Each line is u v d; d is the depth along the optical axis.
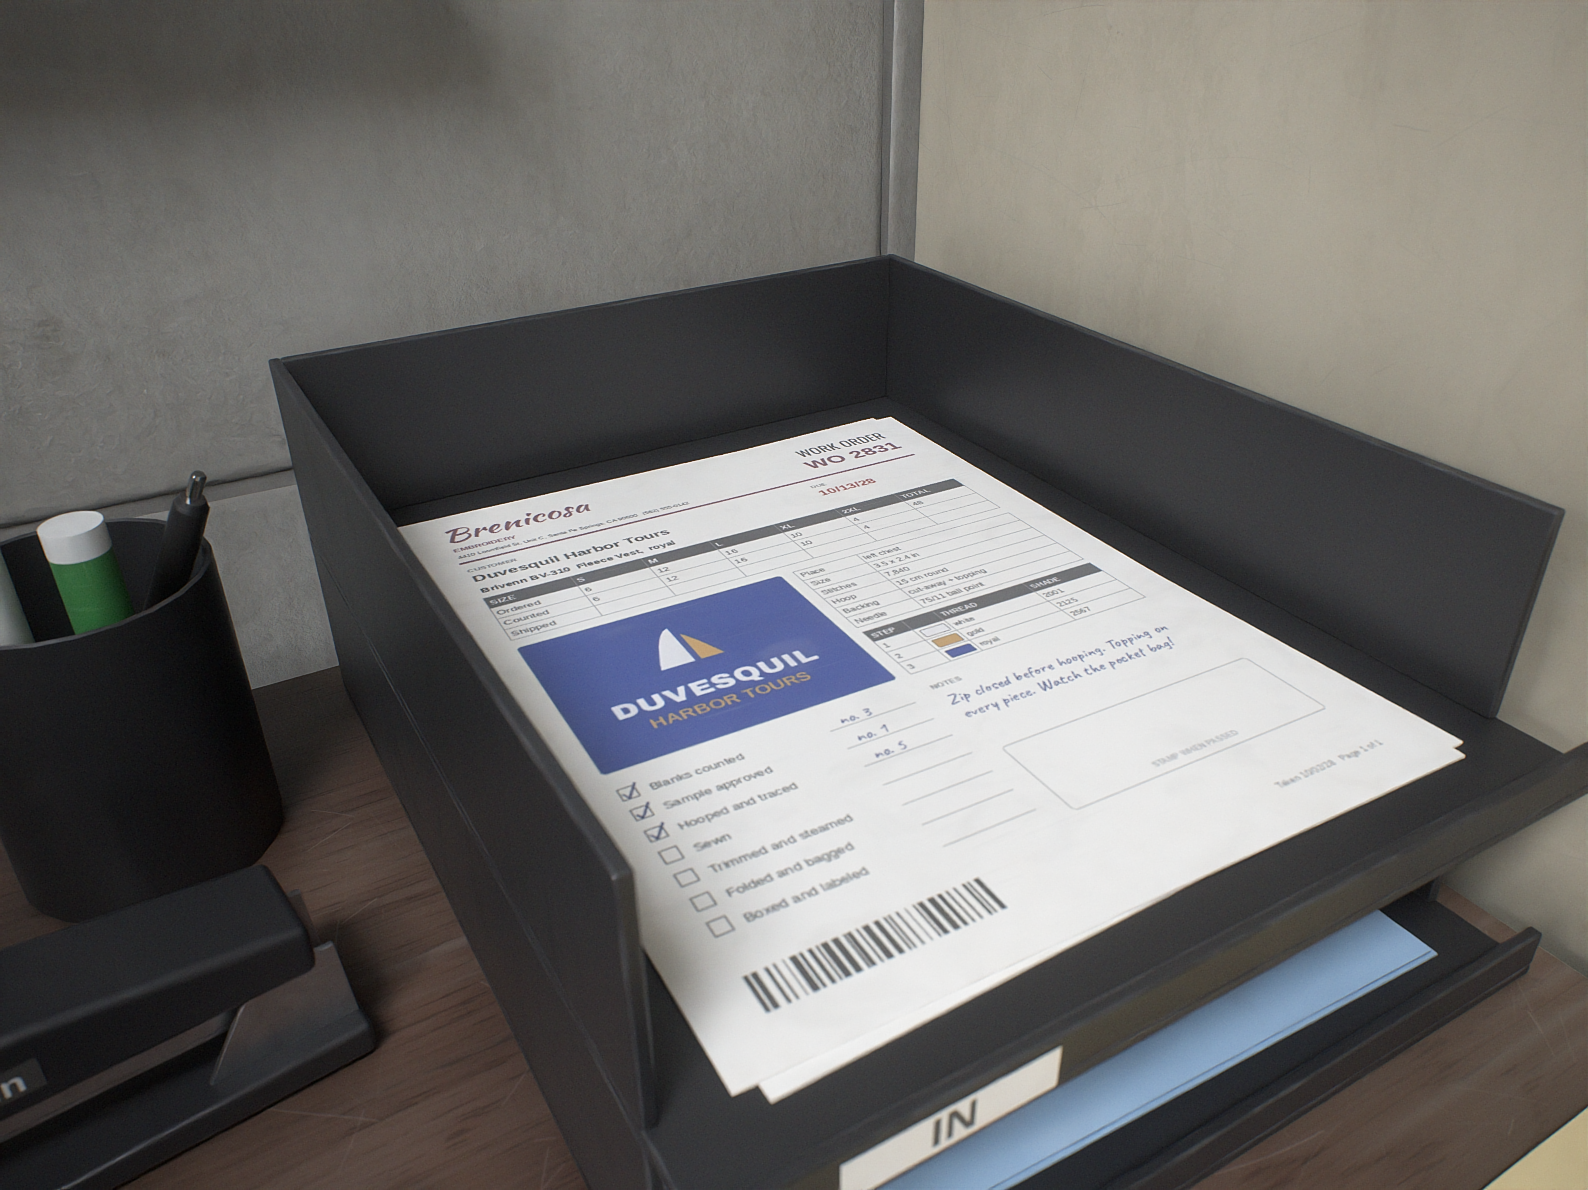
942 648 0.376
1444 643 0.349
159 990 0.293
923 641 0.380
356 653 0.427
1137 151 0.437
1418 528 0.346
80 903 0.378
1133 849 0.297
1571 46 0.308
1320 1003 0.337
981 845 0.299
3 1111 0.280
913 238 0.598
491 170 0.483
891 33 0.547
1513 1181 0.297
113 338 0.442
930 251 0.556
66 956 0.298
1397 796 0.316
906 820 0.307
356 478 0.339
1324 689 0.355
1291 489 0.381
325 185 0.456
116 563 0.347
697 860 0.296
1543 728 0.361
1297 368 0.402
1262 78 0.385
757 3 0.509
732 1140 0.232
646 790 0.319
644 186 0.518
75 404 0.445
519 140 0.484
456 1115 0.321
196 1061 0.324
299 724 0.473
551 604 0.402
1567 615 0.346
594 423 0.496
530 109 0.481
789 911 0.281
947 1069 0.245
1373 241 0.367
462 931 0.378
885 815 0.309
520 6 0.464
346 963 0.367
